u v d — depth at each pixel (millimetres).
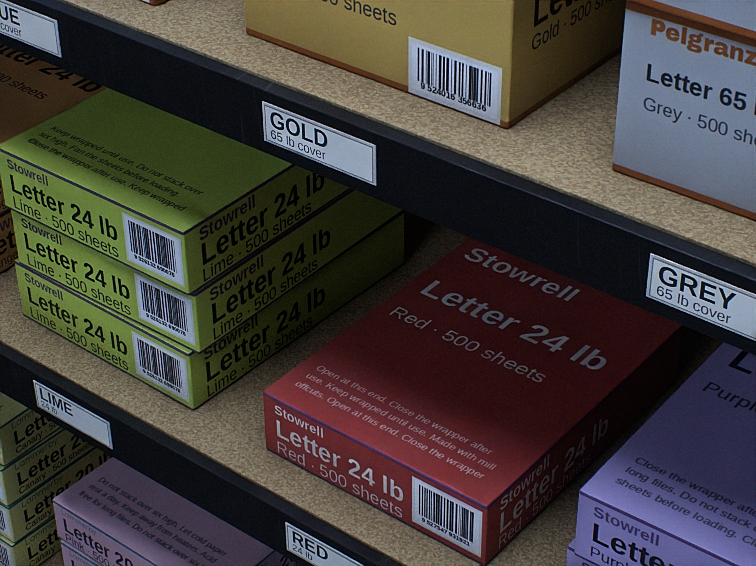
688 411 1182
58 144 1383
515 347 1348
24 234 1427
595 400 1290
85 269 1392
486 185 981
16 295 1522
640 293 943
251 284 1366
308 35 1090
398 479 1245
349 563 1254
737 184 925
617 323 1373
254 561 1541
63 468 1726
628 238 929
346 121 1033
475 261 1451
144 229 1301
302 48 1100
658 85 927
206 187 1324
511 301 1401
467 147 1001
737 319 905
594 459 1322
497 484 1212
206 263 1308
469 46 1005
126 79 1155
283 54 1105
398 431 1262
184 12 1159
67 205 1355
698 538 1076
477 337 1359
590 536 1130
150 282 1340
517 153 995
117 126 1407
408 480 1238
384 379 1315
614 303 1397
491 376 1317
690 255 907
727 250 906
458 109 1035
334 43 1078
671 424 1171
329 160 1058
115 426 1383
